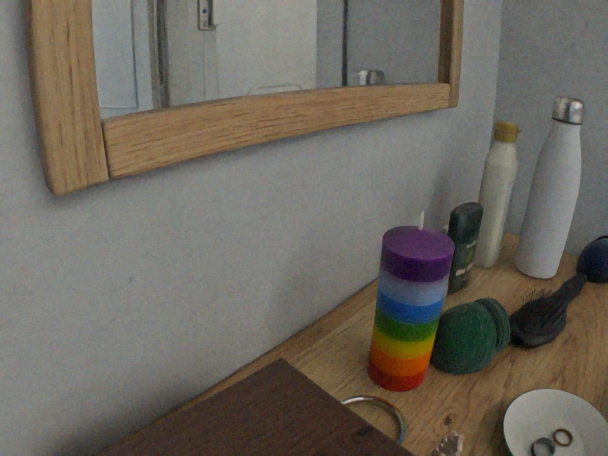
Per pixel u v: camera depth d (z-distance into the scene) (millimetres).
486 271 542
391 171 487
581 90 592
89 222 233
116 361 275
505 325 356
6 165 184
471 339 348
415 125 501
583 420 270
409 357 328
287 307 411
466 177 701
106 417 278
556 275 523
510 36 655
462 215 447
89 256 239
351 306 475
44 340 227
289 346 410
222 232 319
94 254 242
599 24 524
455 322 361
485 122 708
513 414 286
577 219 669
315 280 434
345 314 461
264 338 399
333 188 410
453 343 352
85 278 241
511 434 270
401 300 308
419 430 304
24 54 172
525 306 422
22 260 205
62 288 229
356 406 334
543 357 371
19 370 216
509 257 578
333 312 465
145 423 311
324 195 402
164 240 280
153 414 315
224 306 344
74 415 255
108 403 277
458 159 646
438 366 369
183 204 284
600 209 629
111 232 247
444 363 360
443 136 575
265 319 391
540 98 656
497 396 330
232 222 324
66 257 227
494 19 629
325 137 377
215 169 296
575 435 265
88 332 251
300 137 352
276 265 379
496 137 500
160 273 285
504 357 379
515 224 772
